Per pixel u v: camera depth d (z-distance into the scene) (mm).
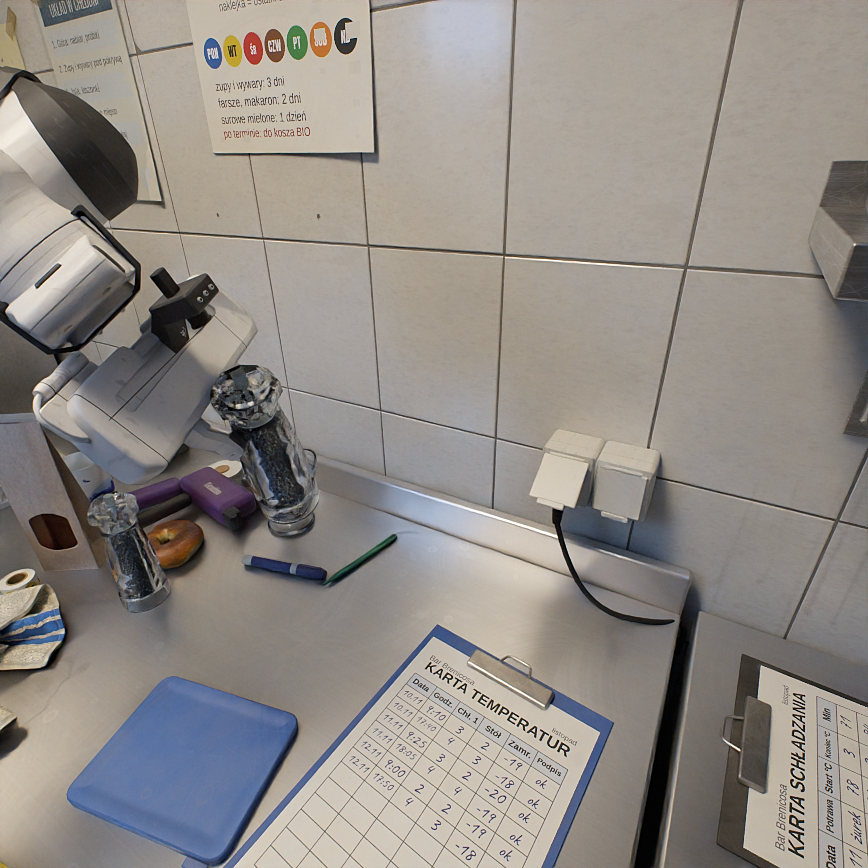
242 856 436
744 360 531
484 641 629
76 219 357
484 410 719
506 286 626
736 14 426
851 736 514
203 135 761
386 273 705
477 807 465
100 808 464
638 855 623
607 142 510
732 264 501
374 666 601
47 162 389
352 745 517
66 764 510
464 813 461
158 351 395
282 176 722
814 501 555
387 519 847
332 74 619
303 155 690
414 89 581
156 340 382
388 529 824
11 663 605
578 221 554
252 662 610
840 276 278
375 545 790
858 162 418
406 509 837
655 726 531
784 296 491
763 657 601
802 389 516
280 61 647
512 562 751
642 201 517
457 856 433
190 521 818
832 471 534
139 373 375
